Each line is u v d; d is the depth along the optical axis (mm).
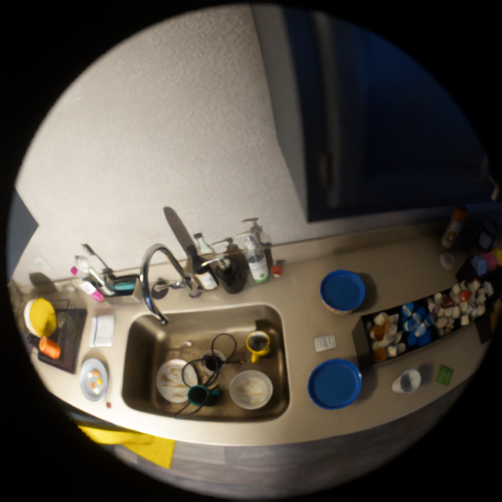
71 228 643
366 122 177
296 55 142
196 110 429
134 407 568
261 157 540
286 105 248
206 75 364
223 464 947
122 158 491
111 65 284
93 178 515
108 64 278
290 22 113
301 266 813
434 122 168
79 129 388
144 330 845
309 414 482
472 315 413
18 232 468
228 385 750
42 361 630
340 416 458
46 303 728
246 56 336
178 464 936
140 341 811
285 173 580
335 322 653
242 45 314
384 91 154
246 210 669
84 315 815
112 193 568
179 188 590
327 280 700
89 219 627
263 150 525
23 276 860
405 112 168
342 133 188
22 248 489
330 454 902
